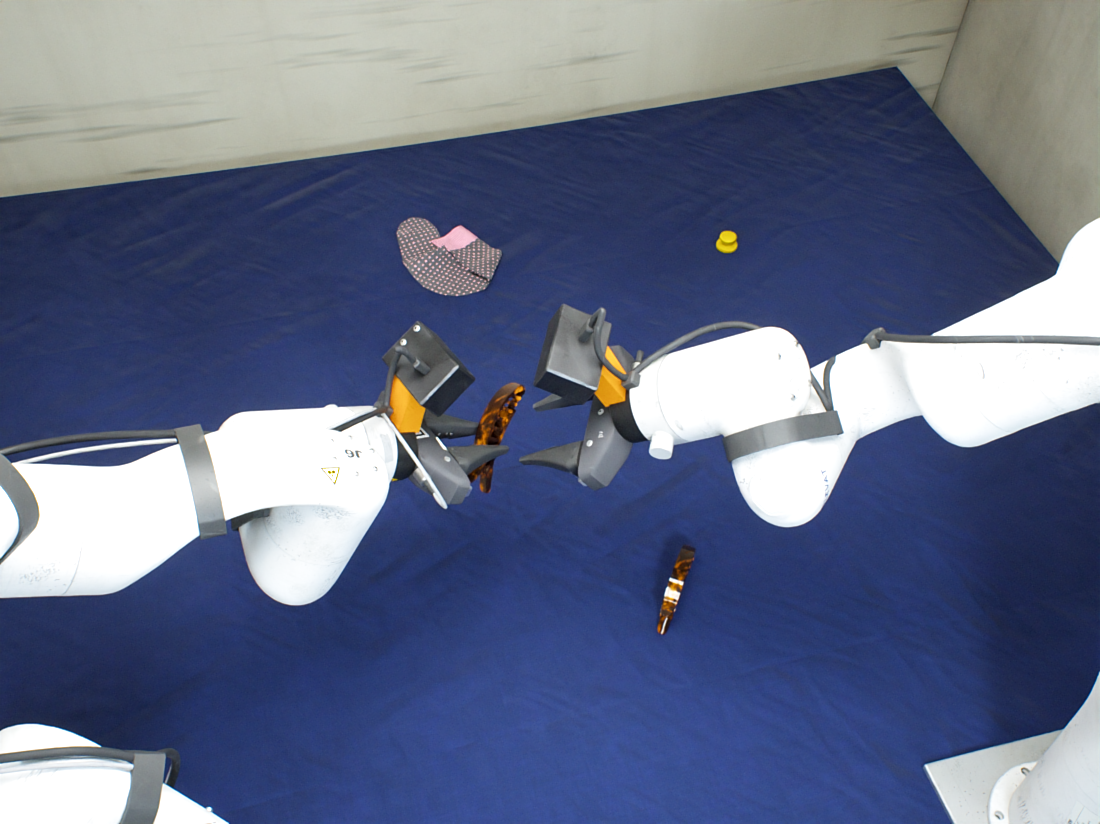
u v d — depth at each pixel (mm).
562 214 1638
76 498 722
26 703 1132
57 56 1570
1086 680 1176
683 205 1657
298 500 769
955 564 1261
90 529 721
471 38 1716
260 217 1614
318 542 817
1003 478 1341
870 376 903
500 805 1073
